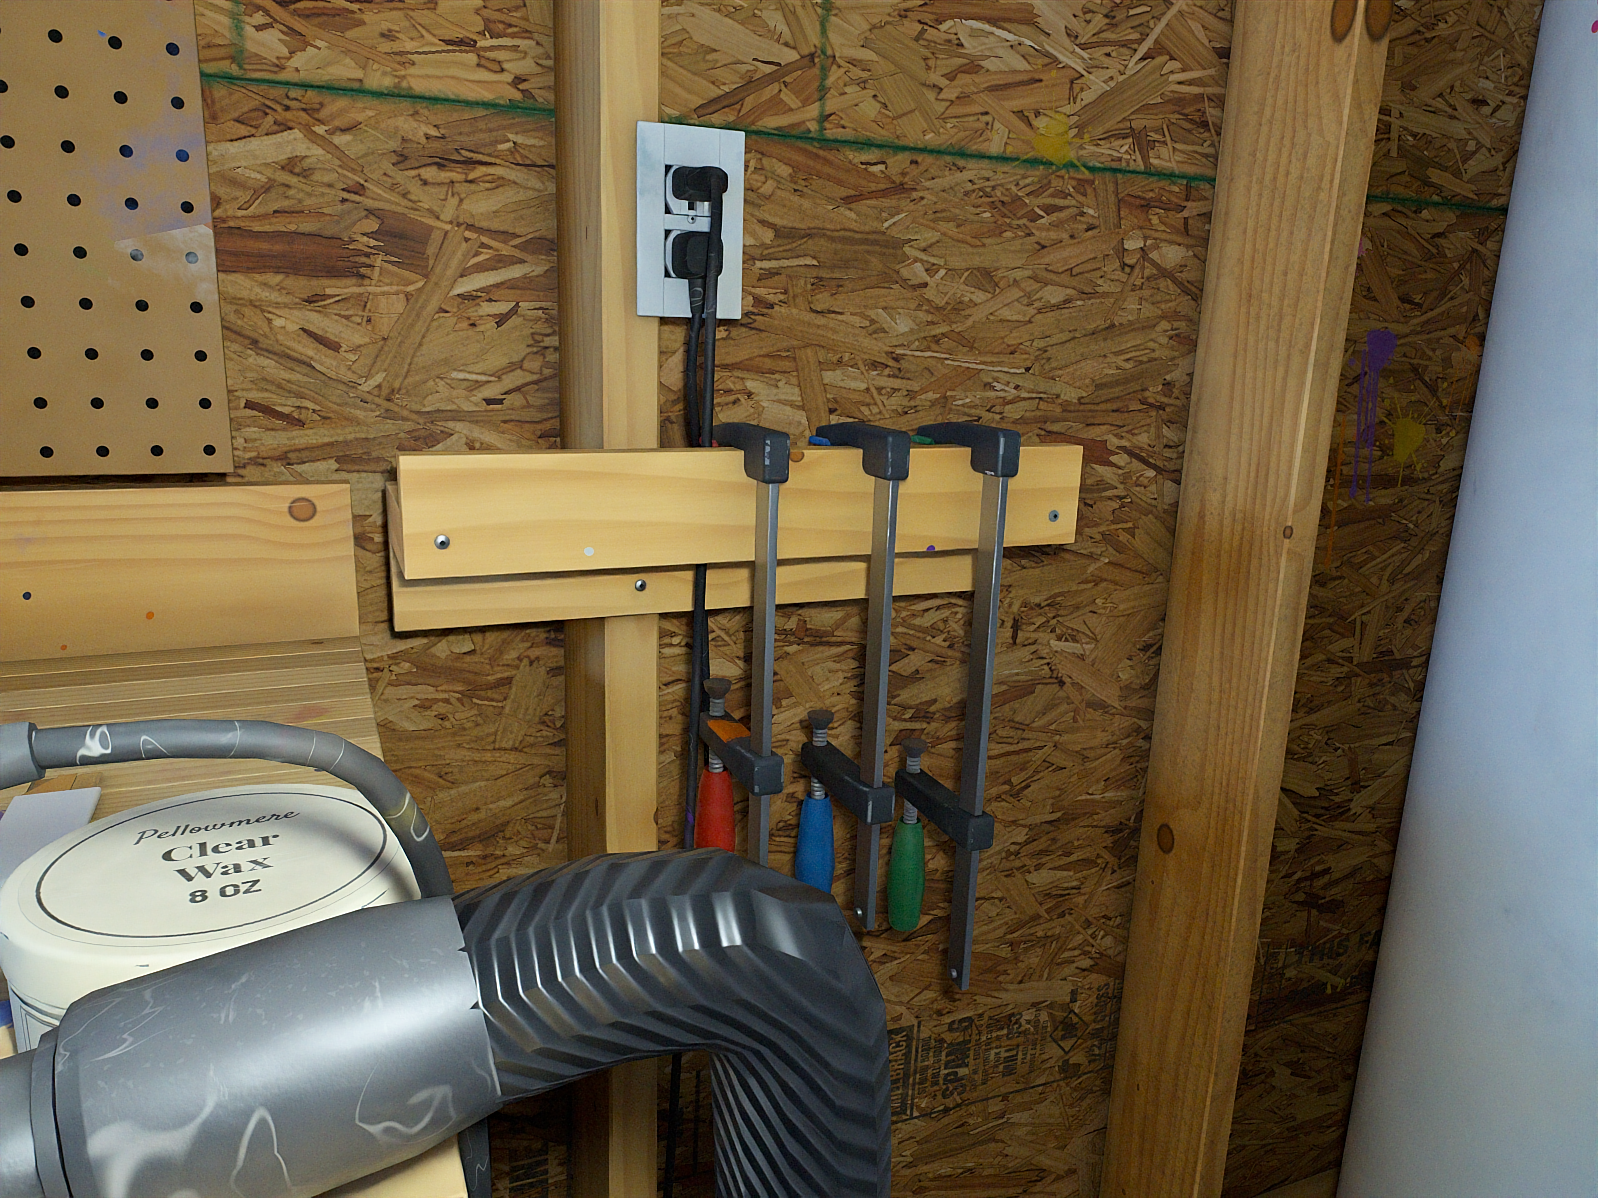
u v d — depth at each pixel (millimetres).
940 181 931
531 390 839
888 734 1038
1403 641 1289
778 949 228
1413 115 1114
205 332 604
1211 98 1016
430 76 765
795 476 650
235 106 725
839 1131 240
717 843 740
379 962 201
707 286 641
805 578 787
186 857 297
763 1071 236
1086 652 1108
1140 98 987
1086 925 1195
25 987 259
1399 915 910
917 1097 1157
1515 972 776
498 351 824
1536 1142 771
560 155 790
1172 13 980
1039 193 970
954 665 1049
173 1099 183
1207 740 1092
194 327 602
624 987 213
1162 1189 1196
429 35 759
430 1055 197
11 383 576
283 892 281
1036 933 1169
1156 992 1185
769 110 861
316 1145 190
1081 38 951
